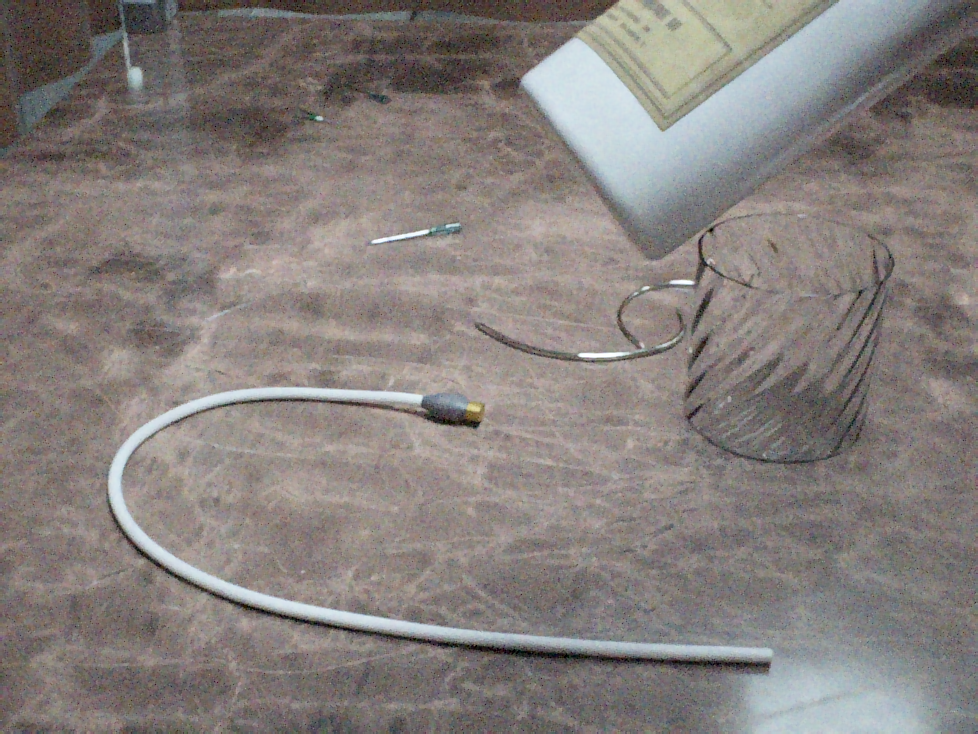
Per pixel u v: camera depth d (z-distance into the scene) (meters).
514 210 0.820
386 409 0.626
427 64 1.056
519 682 0.474
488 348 0.676
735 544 0.542
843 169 0.880
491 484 0.576
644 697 0.469
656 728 0.456
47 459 0.589
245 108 0.968
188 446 0.599
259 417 0.619
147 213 0.811
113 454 0.593
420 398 0.618
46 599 0.510
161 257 0.760
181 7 1.170
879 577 0.525
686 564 0.531
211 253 0.765
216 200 0.828
